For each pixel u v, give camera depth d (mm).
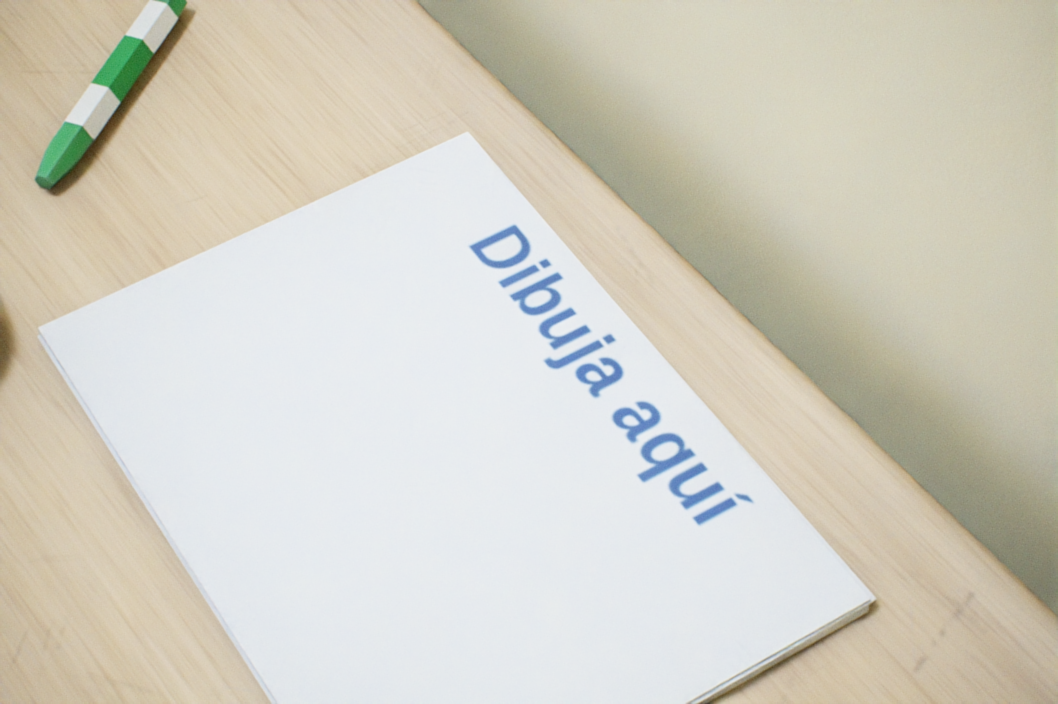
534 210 714
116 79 750
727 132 707
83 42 777
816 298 711
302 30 778
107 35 779
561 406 665
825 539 641
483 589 626
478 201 717
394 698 606
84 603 635
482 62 836
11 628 631
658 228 781
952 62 589
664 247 713
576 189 728
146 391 673
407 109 752
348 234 710
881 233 660
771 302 738
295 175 735
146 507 651
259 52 772
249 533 640
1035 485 656
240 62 769
